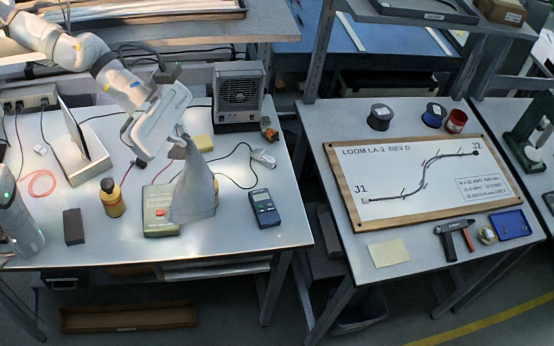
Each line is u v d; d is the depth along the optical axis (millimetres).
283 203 1265
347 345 1862
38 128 1346
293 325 1908
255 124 1458
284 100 1917
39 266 1019
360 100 1629
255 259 1243
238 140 1412
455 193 1344
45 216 1125
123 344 1733
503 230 1279
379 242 1209
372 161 1395
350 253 1175
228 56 1756
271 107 1539
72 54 740
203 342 1801
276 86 1930
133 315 1832
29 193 1161
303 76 2054
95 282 1675
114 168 1274
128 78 812
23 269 1013
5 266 996
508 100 1801
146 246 1114
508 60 2139
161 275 1294
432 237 1239
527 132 1504
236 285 2014
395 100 1660
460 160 1453
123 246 1103
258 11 1107
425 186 1330
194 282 1996
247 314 1920
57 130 1350
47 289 1839
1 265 995
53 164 1253
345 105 1597
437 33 1973
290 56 1657
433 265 1173
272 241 1175
